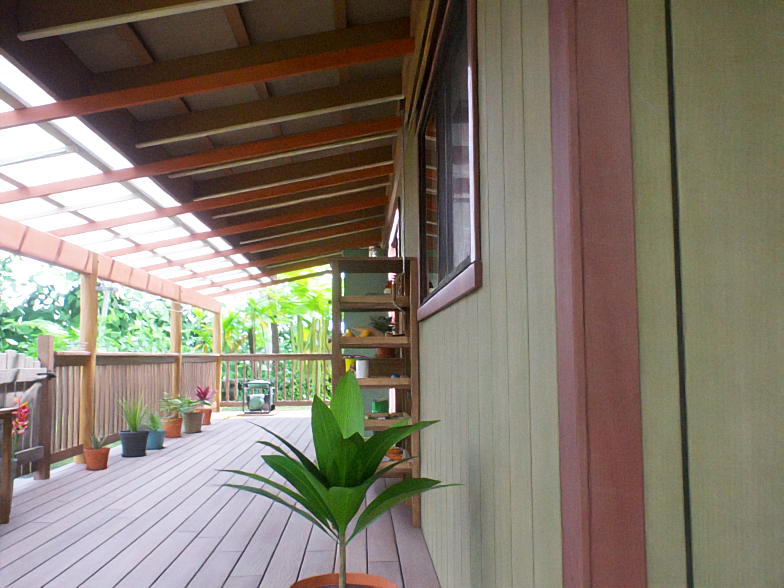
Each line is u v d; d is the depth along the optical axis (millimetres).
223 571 3146
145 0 3142
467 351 2184
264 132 5608
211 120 4764
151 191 5617
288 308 15139
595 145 1051
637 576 1005
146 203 5758
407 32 4026
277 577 3053
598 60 1061
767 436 1045
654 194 1065
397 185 6242
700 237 1063
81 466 6242
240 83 3631
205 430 9245
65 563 3288
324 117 5558
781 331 1058
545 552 1258
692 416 1042
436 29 2826
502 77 1634
